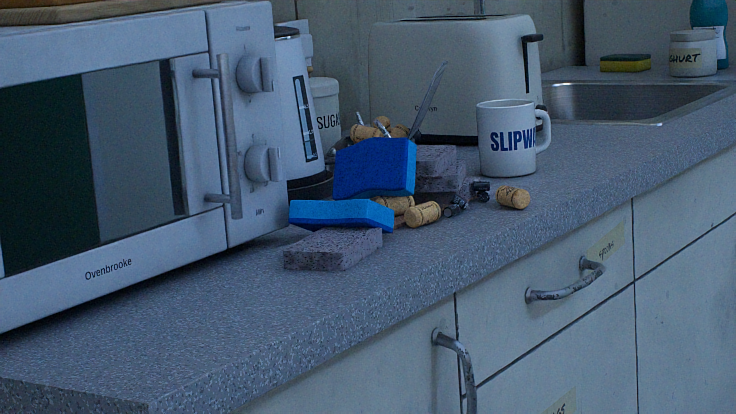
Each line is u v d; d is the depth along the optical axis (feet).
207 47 4.447
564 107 8.883
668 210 6.567
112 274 4.126
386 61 6.871
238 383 3.546
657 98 8.555
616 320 6.081
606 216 5.916
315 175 5.597
